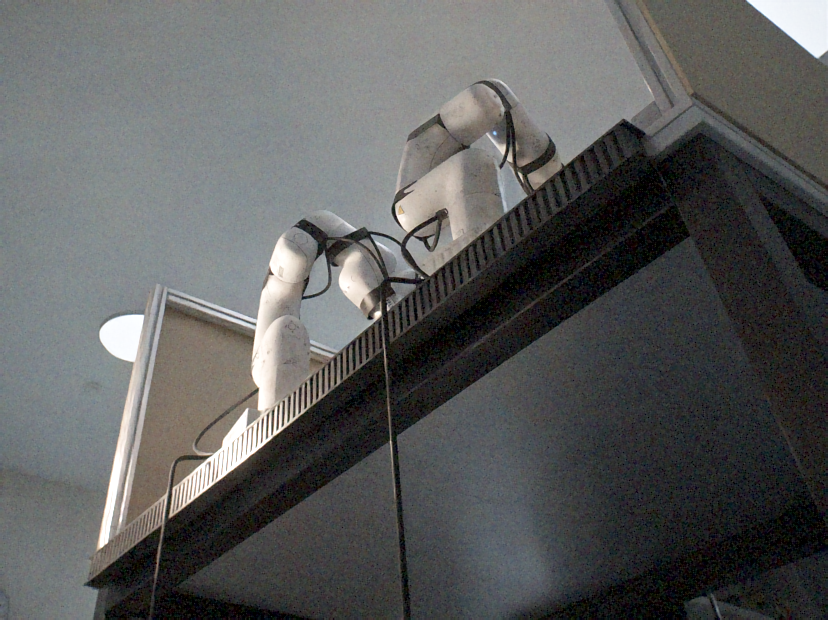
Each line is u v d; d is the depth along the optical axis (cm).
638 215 70.6
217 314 182.4
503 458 107.8
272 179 342.2
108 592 128.2
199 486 109.2
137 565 123.6
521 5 289.0
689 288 84.2
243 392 176.8
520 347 81.6
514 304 78.7
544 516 121.1
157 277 382.4
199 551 111.9
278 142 328.0
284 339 131.7
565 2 289.1
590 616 143.6
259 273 384.4
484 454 106.8
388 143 331.4
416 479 110.8
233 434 120.1
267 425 101.0
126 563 122.1
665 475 113.7
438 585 138.3
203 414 167.0
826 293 86.0
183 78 303.7
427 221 105.1
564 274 74.8
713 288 84.4
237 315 185.8
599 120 328.4
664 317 87.6
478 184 105.0
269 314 150.7
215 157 332.0
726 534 129.3
